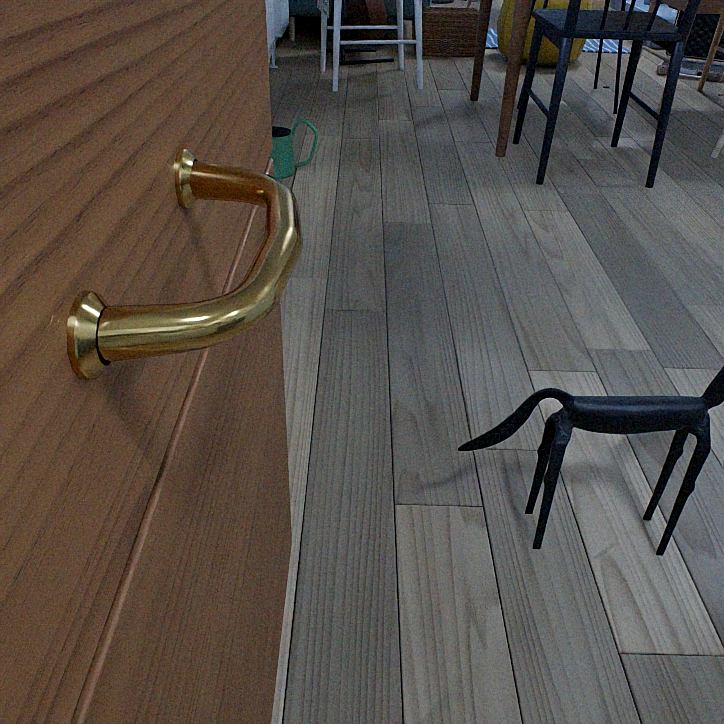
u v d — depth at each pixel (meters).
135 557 0.200
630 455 1.149
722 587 0.937
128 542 0.190
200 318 0.155
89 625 0.163
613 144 2.487
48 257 0.136
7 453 0.122
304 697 0.797
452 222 1.910
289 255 0.185
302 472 1.096
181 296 0.240
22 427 0.127
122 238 0.178
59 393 0.143
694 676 0.831
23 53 0.124
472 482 1.088
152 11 0.198
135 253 0.189
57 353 0.141
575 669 0.834
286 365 1.334
